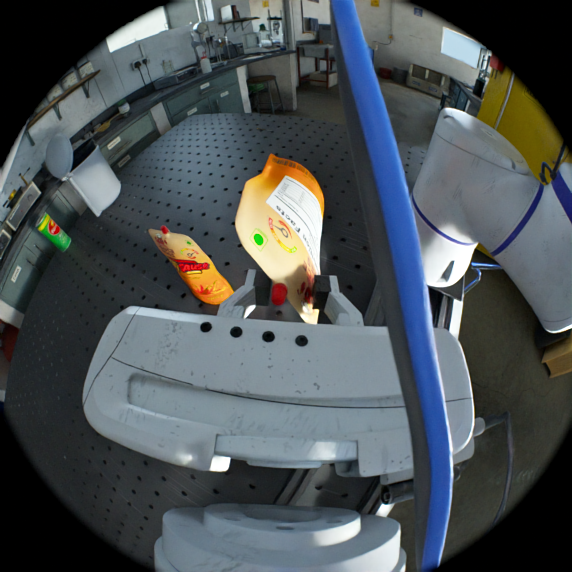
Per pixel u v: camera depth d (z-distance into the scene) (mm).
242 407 83
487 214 209
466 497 605
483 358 966
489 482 605
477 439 769
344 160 621
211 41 1083
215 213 549
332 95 2571
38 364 386
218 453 66
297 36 1963
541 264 159
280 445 61
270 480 297
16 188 541
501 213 189
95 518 193
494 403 838
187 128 846
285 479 297
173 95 965
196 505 268
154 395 80
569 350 583
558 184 102
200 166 659
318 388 89
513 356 931
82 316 450
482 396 874
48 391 351
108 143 794
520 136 460
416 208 330
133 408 72
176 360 91
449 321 364
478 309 1093
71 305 468
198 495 280
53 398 344
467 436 69
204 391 86
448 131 191
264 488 290
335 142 675
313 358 98
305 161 624
